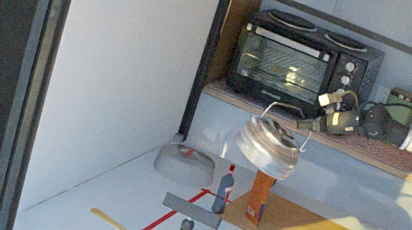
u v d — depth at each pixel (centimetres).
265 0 364.7
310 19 358.5
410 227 316.5
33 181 223.3
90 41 222.3
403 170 314.1
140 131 278.9
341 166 323.1
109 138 258.2
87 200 242.6
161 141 300.6
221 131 339.7
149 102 276.2
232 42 350.4
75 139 236.9
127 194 255.0
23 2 107.4
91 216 234.0
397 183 315.8
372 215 321.5
